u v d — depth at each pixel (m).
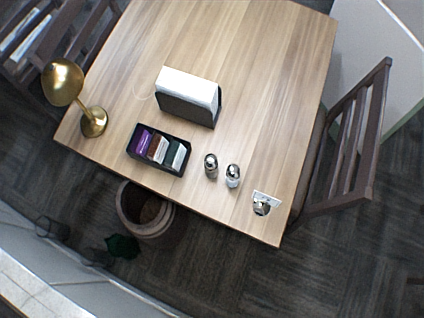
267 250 1.480
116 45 0.964
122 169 0.834
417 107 0.979
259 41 0.955
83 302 0.846
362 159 0.773
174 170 0.826
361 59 1.132
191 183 0.818
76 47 1.015
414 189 1.550
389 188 1.557
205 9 1.001
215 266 1.463
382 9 0.904
